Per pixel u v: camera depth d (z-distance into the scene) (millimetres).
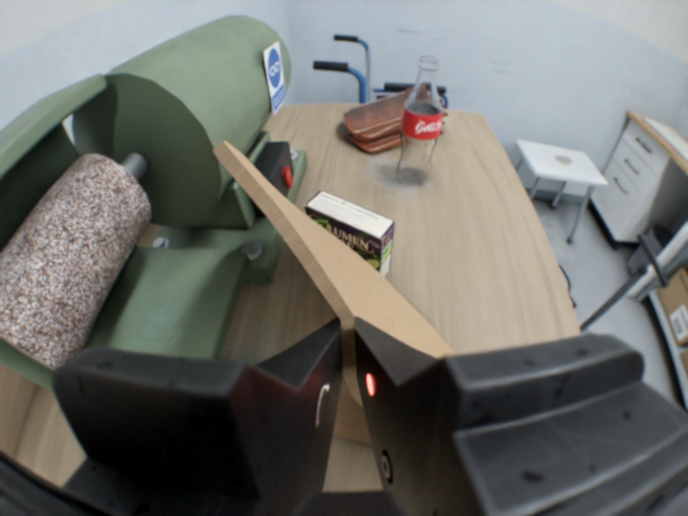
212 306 210
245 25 257
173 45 179
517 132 1447
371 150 463
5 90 158
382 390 58
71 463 168
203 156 191
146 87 149
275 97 290
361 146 472
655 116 1125
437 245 343
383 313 155
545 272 313
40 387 213
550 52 1070
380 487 187
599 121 1273
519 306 287
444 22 1074
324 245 130
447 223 366
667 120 1109
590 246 1499
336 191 409
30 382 203
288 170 331
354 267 164
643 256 1242
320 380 63
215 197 221
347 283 129
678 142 938
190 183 211
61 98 100
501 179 428
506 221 368
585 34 944
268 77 262
